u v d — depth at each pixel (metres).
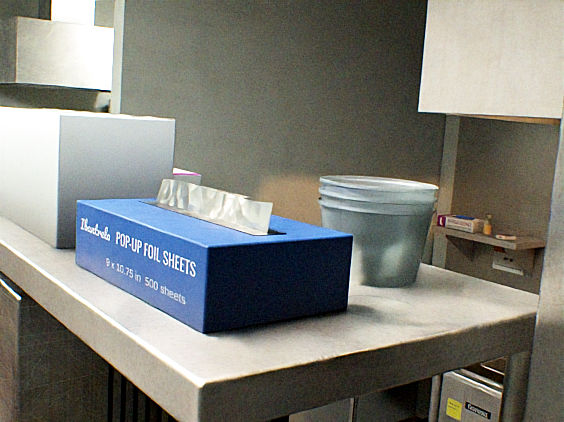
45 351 0.708
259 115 3.123
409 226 3.875
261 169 3.178
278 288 0.494
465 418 2.799
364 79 3.487
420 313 0.548
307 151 3.330
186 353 0.419
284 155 3.248
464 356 0.521
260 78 3.094
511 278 3.602
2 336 0.749
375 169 3.636
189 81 2.876
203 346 0.434
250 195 3.163
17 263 0.663
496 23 2.335
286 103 3.206
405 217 3.842
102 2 5.198
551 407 0.526
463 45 2.452
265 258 0.481
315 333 0.477
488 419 2.706
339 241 0.526
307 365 0.421
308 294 0.514
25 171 0.776
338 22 3.323
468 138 3.801
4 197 0.855
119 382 0.767
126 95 2.713
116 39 2.715
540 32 2.200
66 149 0.684
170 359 0.408
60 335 0.716
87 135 0.695
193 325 0.466
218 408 0.383
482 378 2.836
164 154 0.752
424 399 4.126
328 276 0.525
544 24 2.187
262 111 3.130
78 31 4.220
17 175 0.804
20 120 0.788
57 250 0.688
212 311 0.459
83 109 5.243
